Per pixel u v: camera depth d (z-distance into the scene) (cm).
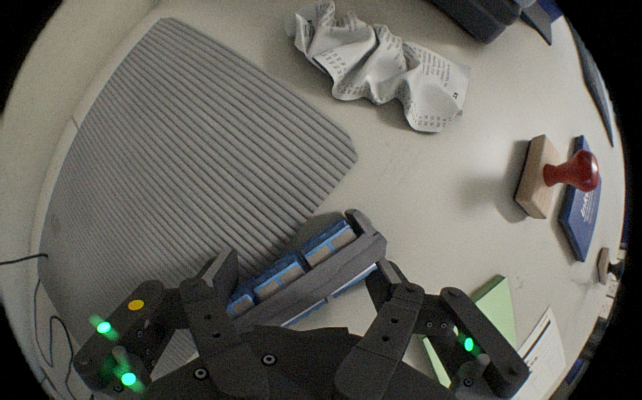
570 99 13.5
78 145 14.4
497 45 13.8
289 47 14.3
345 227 11.4
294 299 10.9
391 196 14.3
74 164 14.5
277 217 14.1
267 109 14.0
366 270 11.3
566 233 13.3
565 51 13.2
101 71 14.7
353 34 12.5
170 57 14.1
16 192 11.3
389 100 13.5
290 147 14.0
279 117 14.0
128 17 13.7
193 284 8.9
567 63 13.3
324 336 6.9
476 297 13.7
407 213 14.3
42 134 12.7
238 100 14.0
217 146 14.1
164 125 14.2
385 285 10.4
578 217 12.2
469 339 6.3
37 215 15.1
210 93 14.1
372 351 5.4
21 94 6.5
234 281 12.9
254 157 14.1
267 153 14.0
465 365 5.7
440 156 14.1
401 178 14.2
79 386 15.5
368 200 14.3
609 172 13.2
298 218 14.1
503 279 13.2
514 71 13.8
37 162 13.6
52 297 14.8
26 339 13.9
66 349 15.3
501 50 13.8
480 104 14.0
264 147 14.0
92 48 12.7
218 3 14.3
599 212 13.5
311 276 10.9
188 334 14.3
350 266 10.9
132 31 14.6
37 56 5.9
